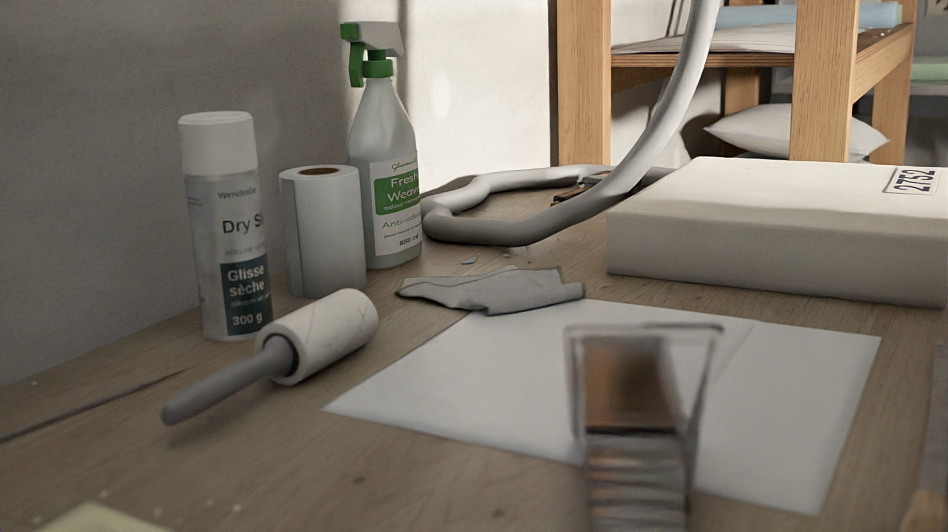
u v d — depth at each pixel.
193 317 0.926
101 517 0.469
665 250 0.978
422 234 1.217
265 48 1.044
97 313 0.877
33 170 0.803
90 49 0.842
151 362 0.813
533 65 1.662
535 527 0.541
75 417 0.709
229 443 0.658
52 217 0.824
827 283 0.910
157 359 0.820
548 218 1.111
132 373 0.790
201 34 0.958
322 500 0.579
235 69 1.006
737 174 1.164
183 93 0.944
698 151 2.692
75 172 0.841
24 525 0.566
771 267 0.932
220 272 0.840
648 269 0.992
